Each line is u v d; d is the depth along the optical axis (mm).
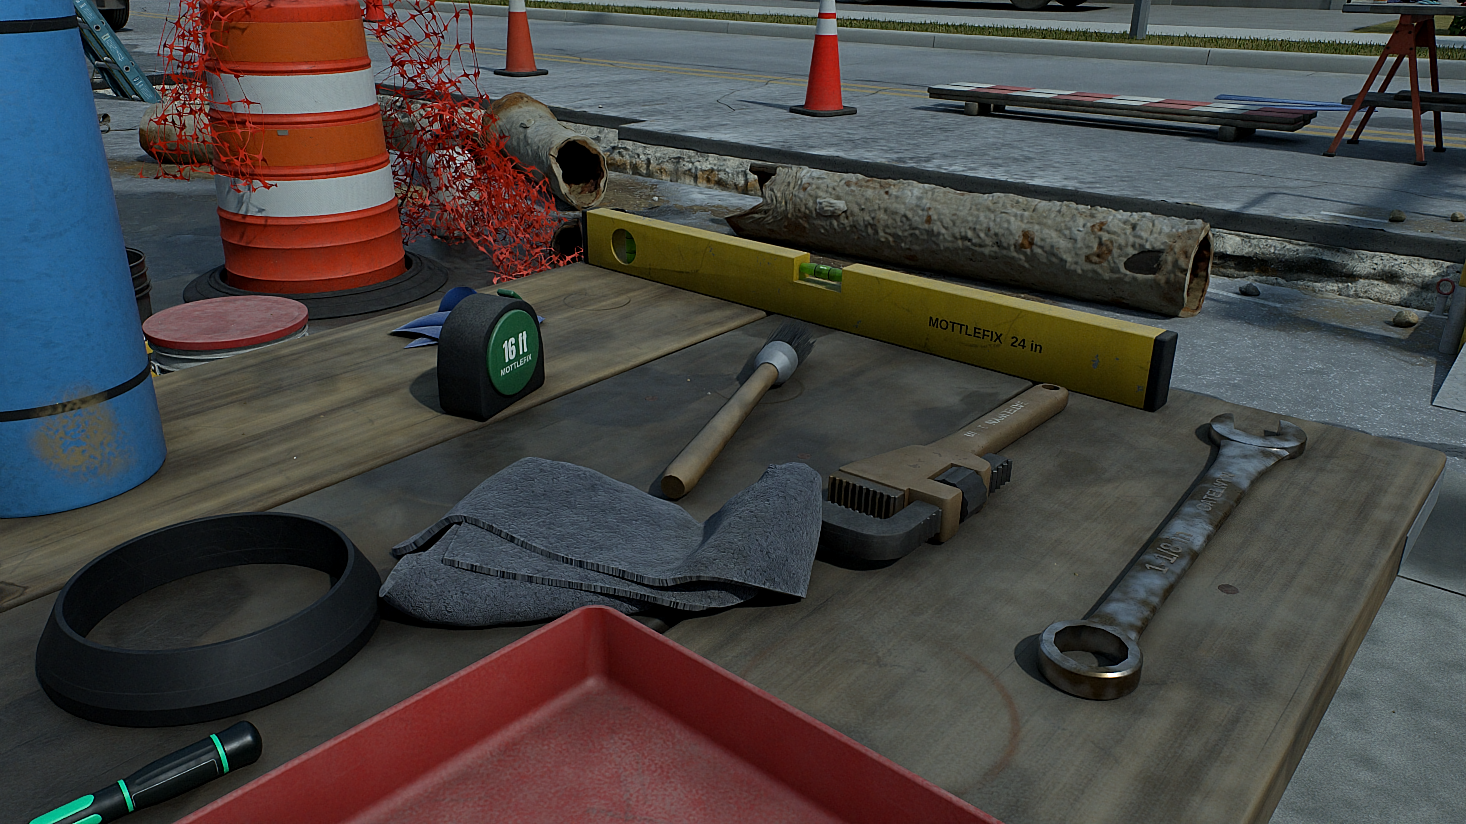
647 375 879
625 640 486
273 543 606
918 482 639
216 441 759
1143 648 544
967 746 477
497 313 785
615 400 831
